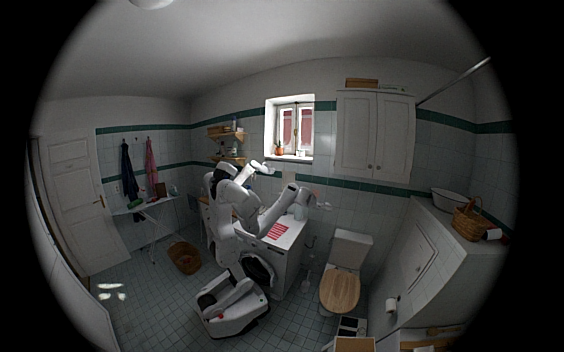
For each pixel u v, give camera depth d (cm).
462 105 36.3
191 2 28.8
